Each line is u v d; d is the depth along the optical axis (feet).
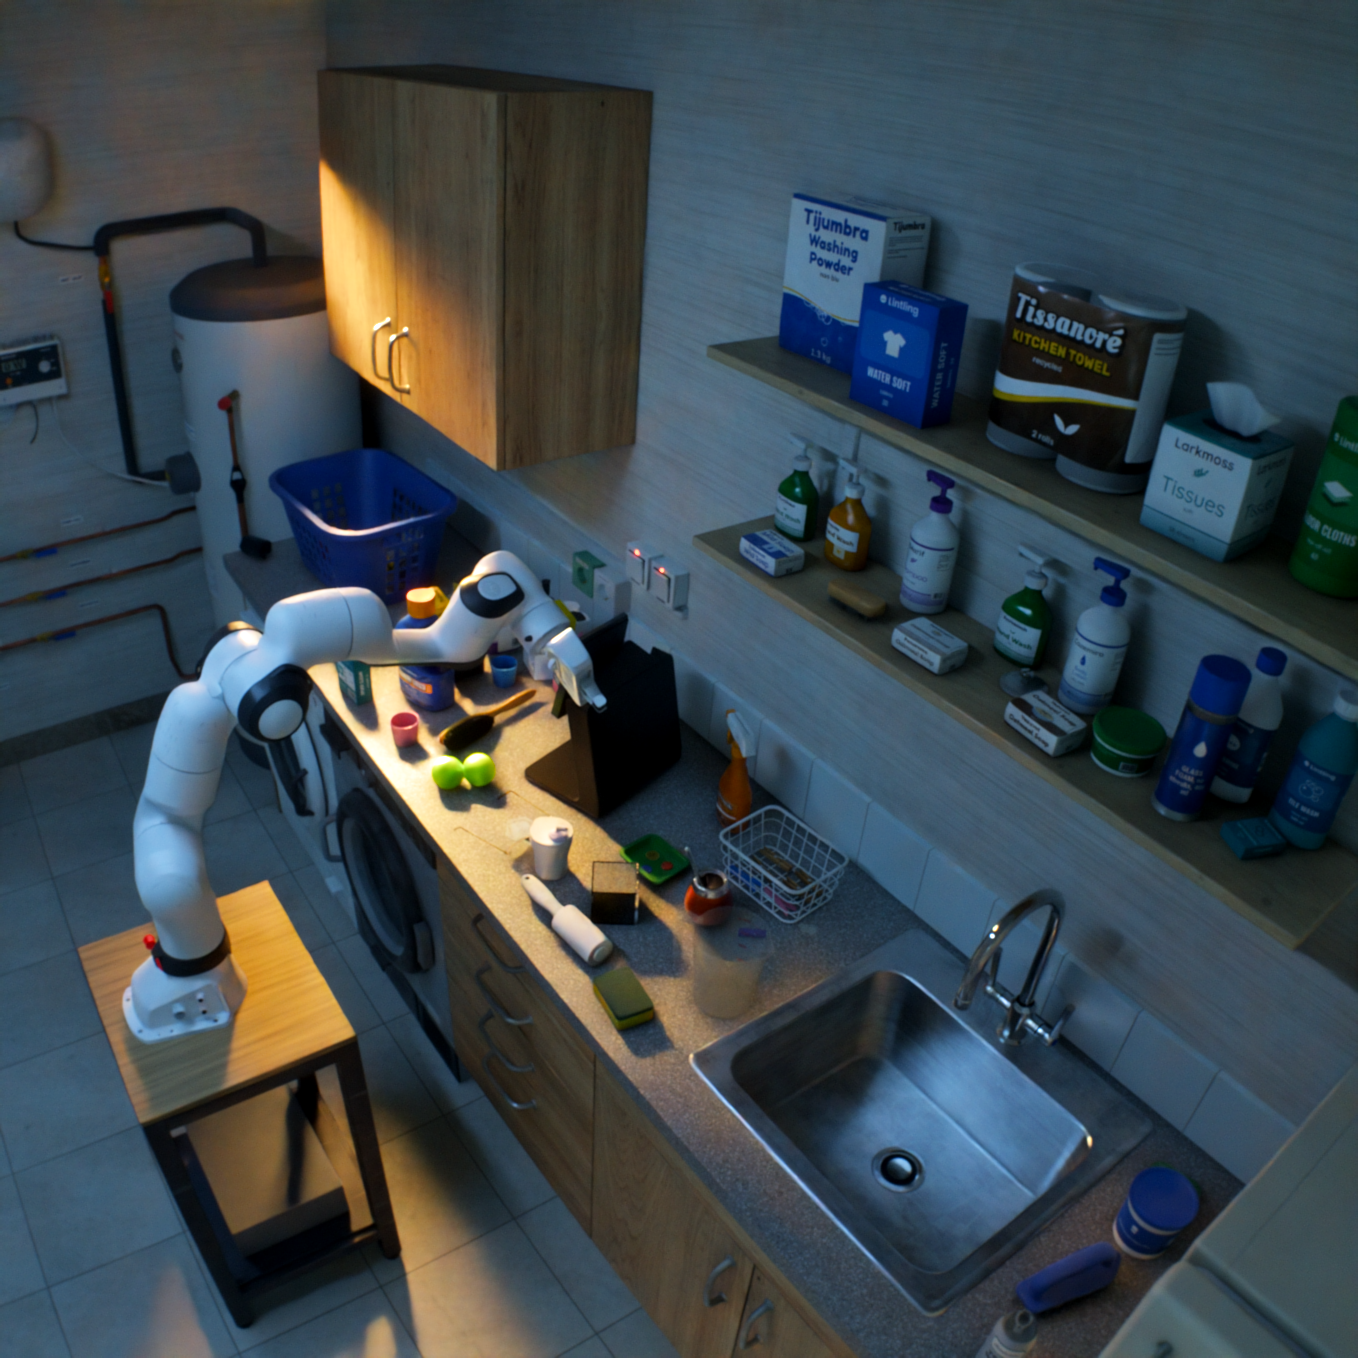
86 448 10.579
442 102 6.321
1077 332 4.052
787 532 6.058
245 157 10.182
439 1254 7.333
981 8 4.403
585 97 6.116
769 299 6.080
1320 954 4.312
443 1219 7.579
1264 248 3.755
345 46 9.731
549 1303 7.082
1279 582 3.661
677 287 6.715
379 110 7.055
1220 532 3.716
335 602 5.352
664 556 7.650
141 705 12.219
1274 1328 2.600
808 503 5.922
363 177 7.538
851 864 6.754
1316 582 3.597
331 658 5.391
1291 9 3.346
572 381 7.021
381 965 9.066
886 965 6.048
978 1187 5.553
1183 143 3.881
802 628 6.649
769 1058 5.713
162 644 12.093
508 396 6.793
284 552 9.739
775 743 7.108
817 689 6.688
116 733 12.159
